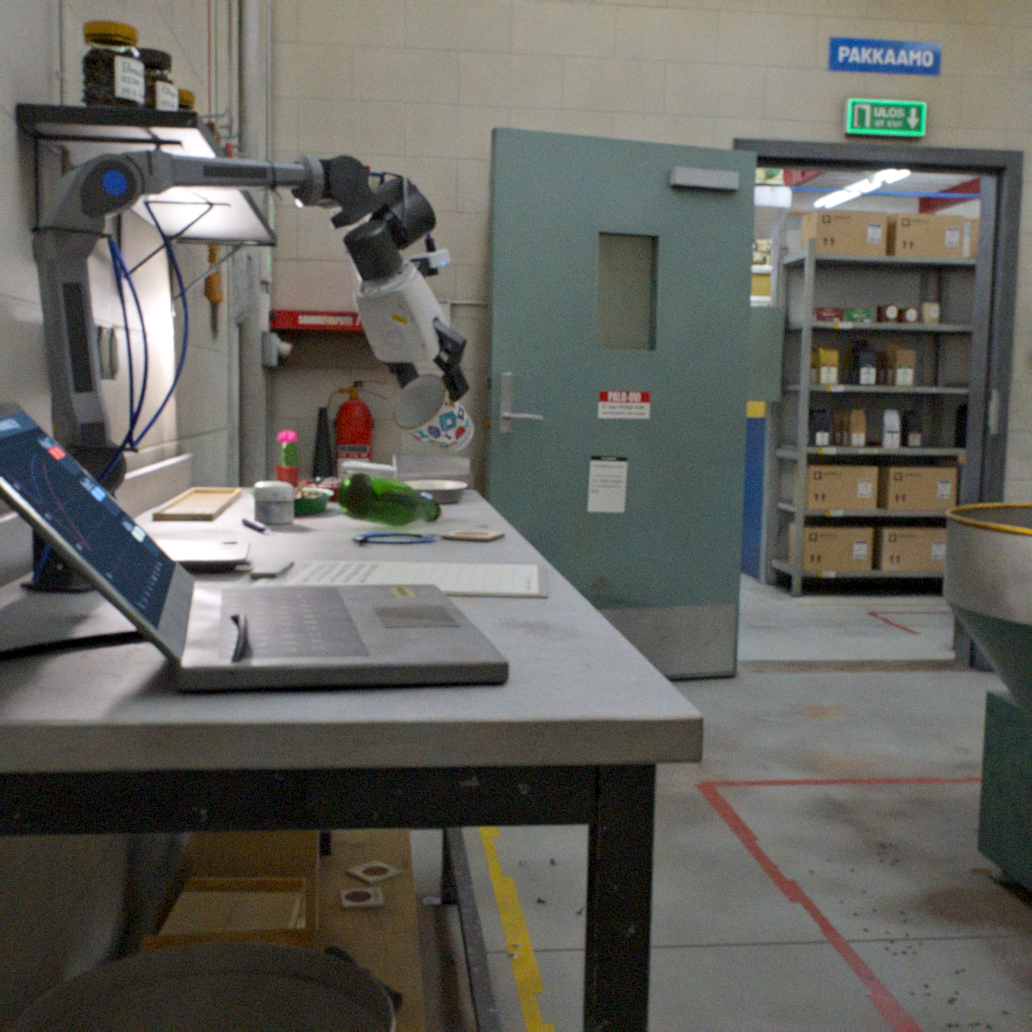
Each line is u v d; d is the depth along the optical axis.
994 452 5.117
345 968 1.212
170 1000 1.234
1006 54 4.967
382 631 0.972
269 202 4.398
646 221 4.671
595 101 4.807
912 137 4.952
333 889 2.236
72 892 1.695
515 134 4.463
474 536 1.756
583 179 4.569
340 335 4.790
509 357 4.540
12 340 1.394
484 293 4.834
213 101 3.070
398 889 2.242
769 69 4.869
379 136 4.731
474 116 4.763
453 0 4.711
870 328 7.203
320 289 4.764
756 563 7.767
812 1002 2.311
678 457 4.816
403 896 2.211
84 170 1.232
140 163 1.262
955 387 7.383
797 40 4.869
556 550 4.680
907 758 3.912
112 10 1.901
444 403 1.526
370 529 1.888
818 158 4.917
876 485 7.085
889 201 14.837
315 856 2.049
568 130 4.807
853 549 7.111
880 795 3.537
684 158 4.699
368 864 2.338
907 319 7.045
